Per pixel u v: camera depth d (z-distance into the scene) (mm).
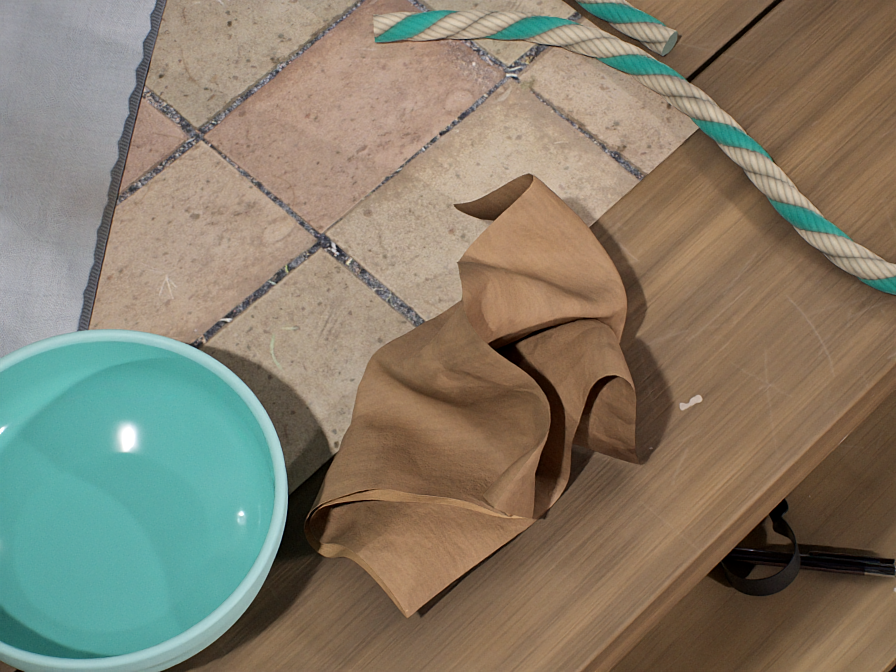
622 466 932
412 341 923
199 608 886
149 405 919
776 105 1009
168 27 1031
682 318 962
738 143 987
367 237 981
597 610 905
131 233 983
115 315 966
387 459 909
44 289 970
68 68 1020
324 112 1009
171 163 999
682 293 968
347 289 970
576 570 913
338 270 974
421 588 891
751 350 955
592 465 933
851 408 945
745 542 1552
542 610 905
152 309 967
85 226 984
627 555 915
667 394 947
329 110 1010
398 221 984
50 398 916
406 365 903
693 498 926
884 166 994
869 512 1561
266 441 880
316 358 955
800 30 1026
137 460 918
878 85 1013
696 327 960
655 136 1001
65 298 968
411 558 893
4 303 968
